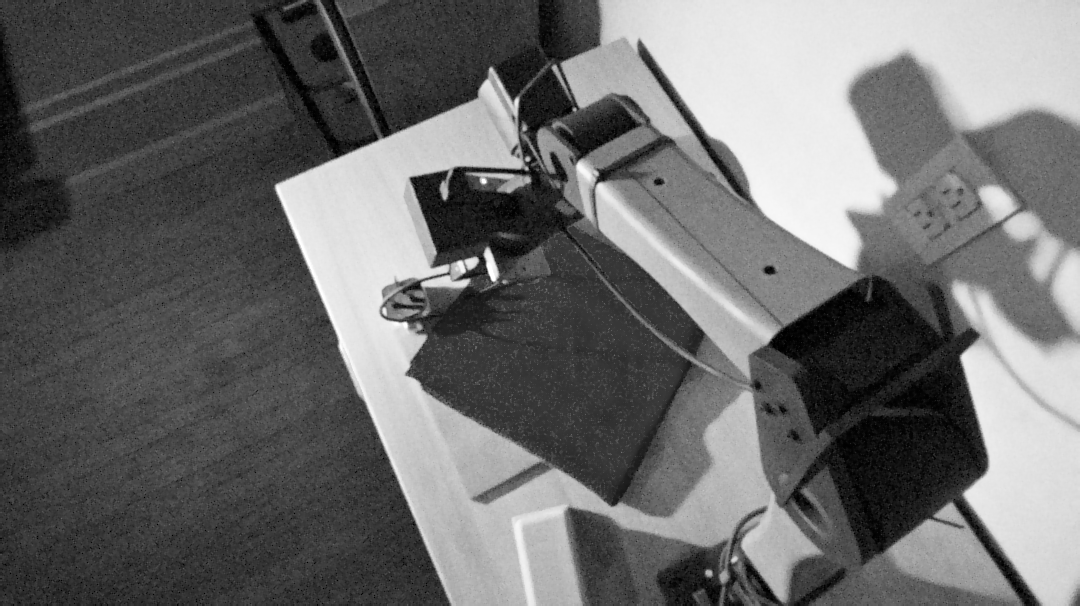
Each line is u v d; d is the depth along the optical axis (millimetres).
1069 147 390
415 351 690
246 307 1577
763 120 673
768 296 276
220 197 1682
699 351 694
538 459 650
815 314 280
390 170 773
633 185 348
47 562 1377
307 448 1458
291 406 1492
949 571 617
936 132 476
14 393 1504
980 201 466
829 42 535
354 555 1380
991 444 575
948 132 466
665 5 750
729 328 289
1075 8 353
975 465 273
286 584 1361
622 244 366
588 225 746
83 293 1590
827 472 251
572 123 390
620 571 618
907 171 520
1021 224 445
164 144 1733
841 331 271
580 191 385
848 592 611
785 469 291
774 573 444
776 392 256
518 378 670
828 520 276
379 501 1418
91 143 1735
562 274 706
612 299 698
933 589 612
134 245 1635
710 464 652
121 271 1611
